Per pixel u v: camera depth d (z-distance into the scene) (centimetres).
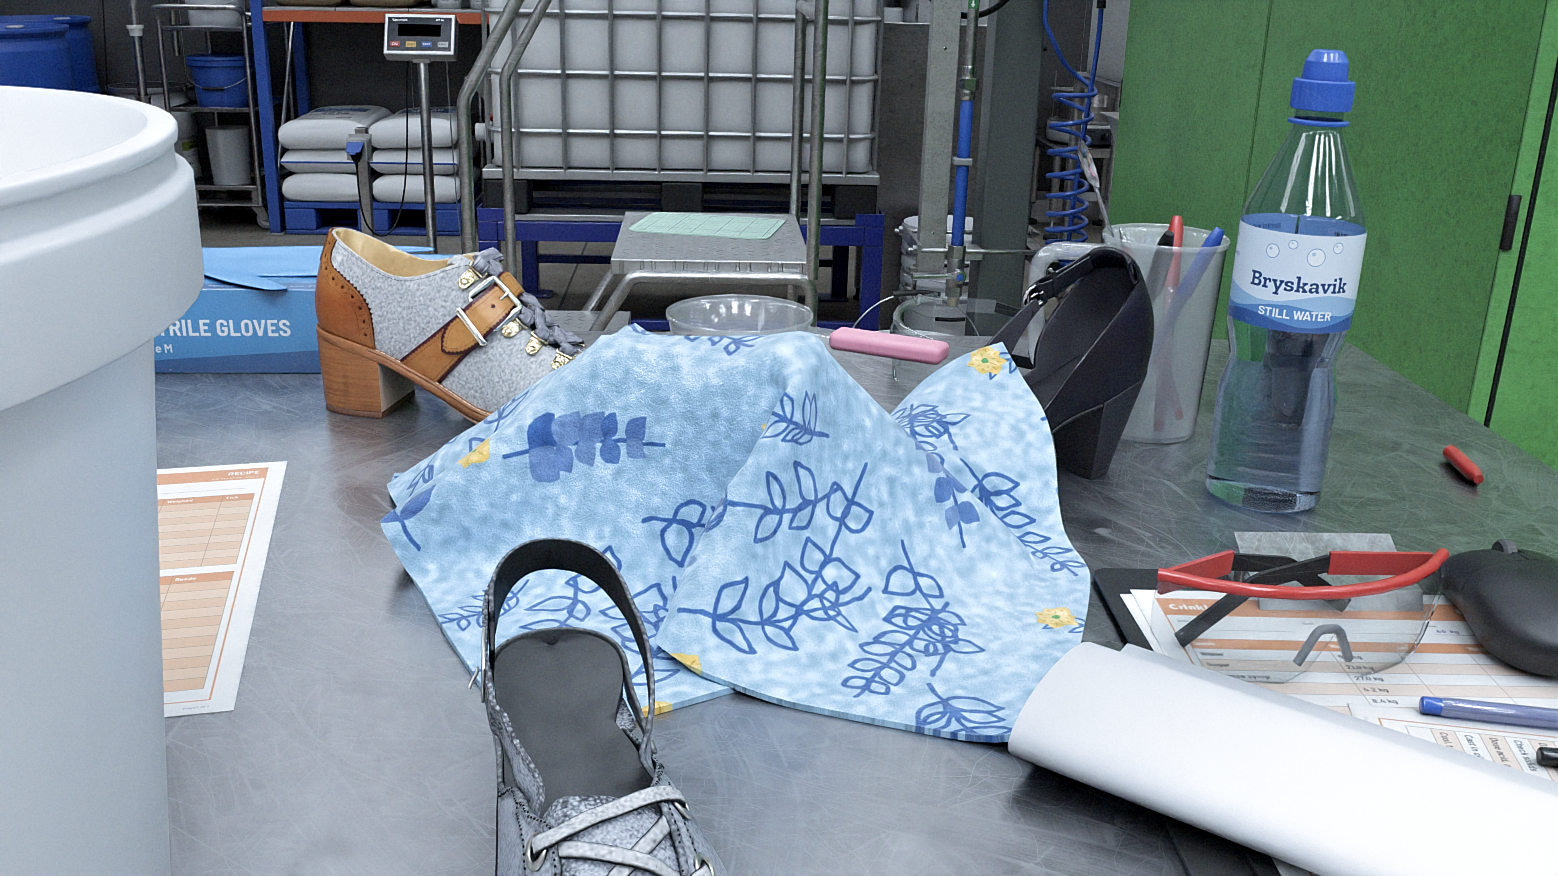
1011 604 65.5
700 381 64.9
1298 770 46.3
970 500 68.3
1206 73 191.3
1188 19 198.4
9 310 24.1
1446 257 128.4
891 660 59.9
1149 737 48.7
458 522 67.0
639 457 66.5
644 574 65.7
